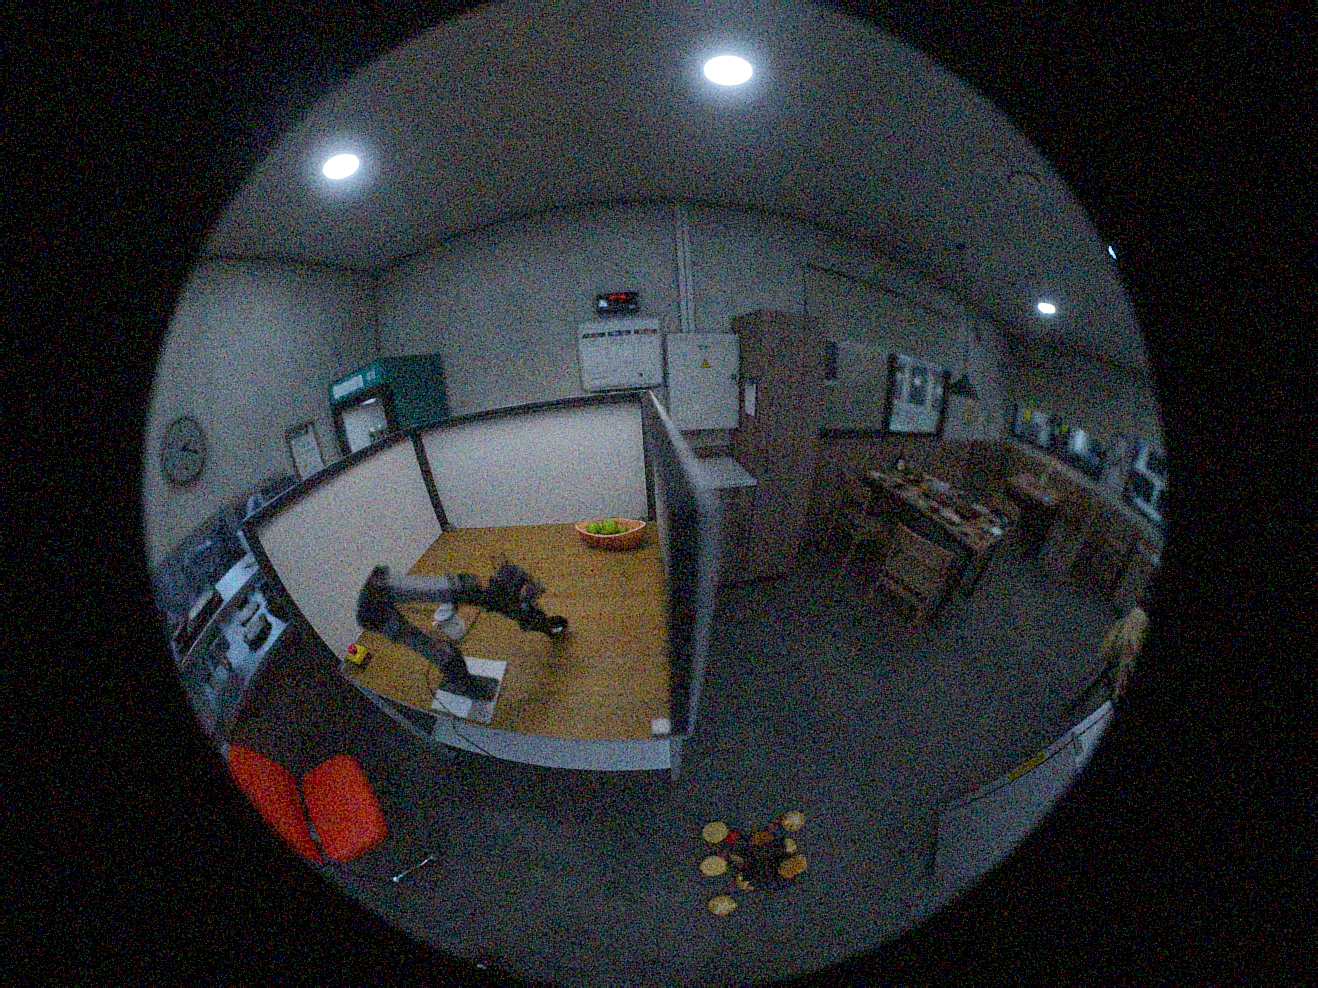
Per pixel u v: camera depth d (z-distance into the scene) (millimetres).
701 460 2012
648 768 807
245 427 377
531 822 614
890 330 1699
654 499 1345
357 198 357
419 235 979
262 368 423
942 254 1001
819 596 1876
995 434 2296
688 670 361
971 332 1677
